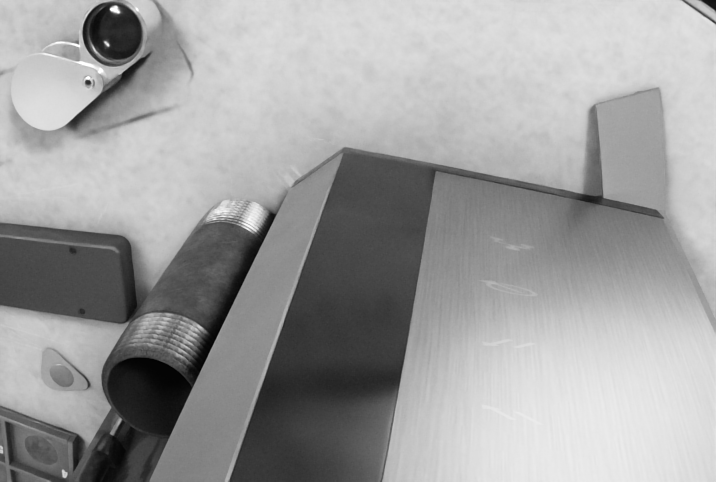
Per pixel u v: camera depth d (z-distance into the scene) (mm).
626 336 187
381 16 260
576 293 203
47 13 273
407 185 249
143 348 209
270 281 202
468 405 156
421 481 135
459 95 269
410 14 258
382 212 229
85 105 268
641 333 189
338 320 177
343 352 166
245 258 262
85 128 293
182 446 152
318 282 190
